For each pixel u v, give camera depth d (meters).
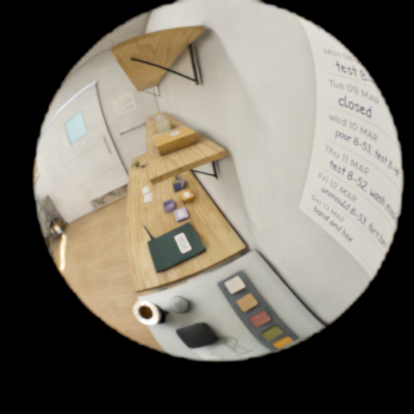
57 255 1.043
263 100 0.214
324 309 0.188
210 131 0.490
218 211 0.804
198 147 0.448
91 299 0.695
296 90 0.149
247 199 0.439
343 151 0.123
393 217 0.054
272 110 0.208
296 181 0.225
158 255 0.597
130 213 0.879
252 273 0.433
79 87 1.051
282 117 0.197
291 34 0.092
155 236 0.712
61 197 1.599
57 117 0.973
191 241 0.650
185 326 0.282
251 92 0.229
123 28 0.553
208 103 0.409
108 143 1.797
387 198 0.070
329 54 0.070
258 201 0.380
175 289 0.409
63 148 1.321
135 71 0.410
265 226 0.394
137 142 2.080
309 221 0.223
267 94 0.199
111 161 1.952
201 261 0.576
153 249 0.626
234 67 0.229
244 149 0.342
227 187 0.565
